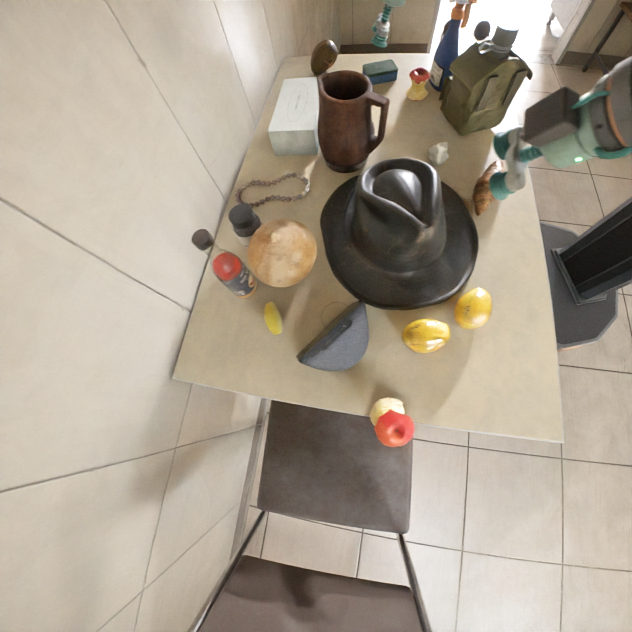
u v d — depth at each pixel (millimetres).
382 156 623
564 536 871
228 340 516
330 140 537
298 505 645
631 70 140
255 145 693
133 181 377
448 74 633
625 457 923
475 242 504
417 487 1006
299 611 373
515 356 438
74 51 259
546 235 1018
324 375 471
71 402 320
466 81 504
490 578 864
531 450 989
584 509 890
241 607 370
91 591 351
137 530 449
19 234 244
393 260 469
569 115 174
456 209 529
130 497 431
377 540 961
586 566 826
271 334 509
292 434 705
